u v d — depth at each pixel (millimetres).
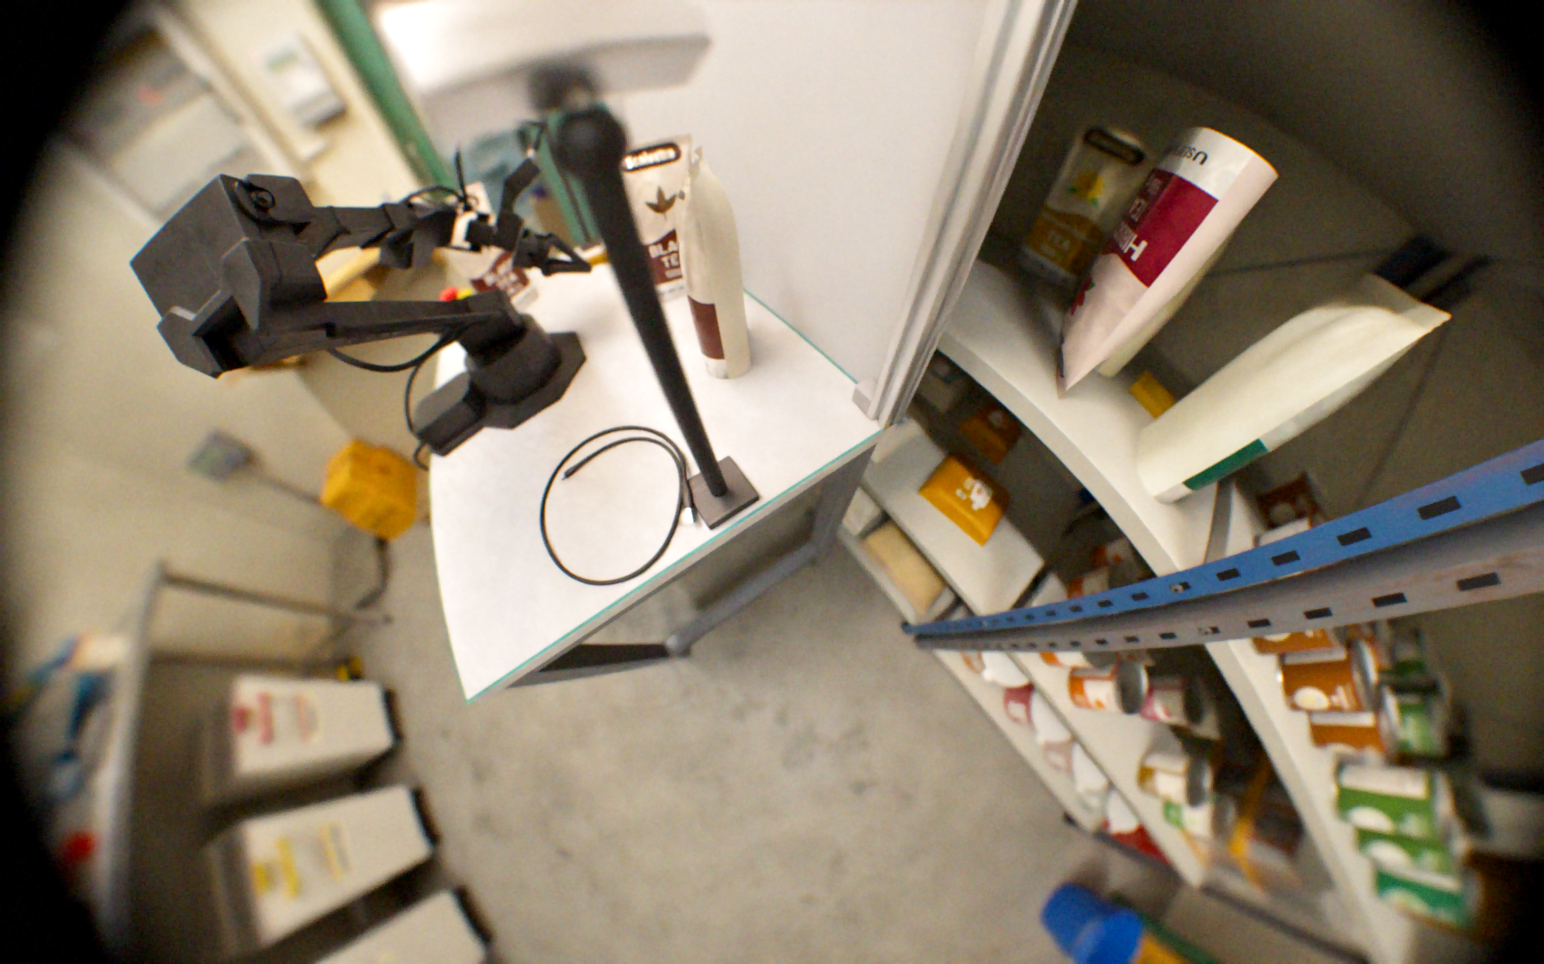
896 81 130
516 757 698
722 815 707
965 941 489
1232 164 63
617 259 100
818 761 799
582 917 476
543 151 1123
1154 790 326
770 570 838
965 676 816
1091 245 317
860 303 315
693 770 764
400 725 640
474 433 347
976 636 630
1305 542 94
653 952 452
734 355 368
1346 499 165
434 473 319
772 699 879
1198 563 199
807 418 375
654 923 507
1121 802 490
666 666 900
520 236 244
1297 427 99
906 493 644
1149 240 133
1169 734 405
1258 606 135
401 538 976
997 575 574
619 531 304
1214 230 96
